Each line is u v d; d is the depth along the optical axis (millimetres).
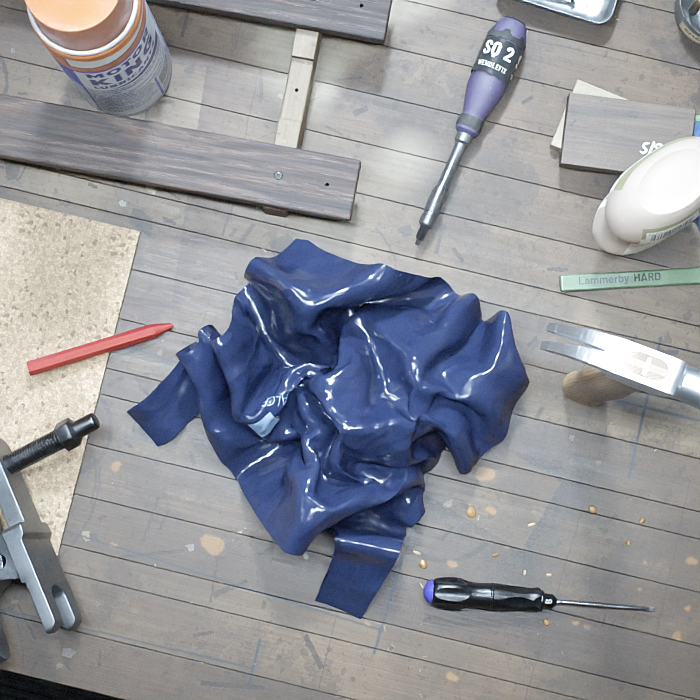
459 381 1324
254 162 1344
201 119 1398
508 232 1390
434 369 1333
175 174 1343
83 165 1344
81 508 1375
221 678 1364
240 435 1357
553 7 1401
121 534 1373
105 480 1376
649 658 1364
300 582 1369
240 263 1389
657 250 1388
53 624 1298
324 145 1396
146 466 1377
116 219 1392
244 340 1323
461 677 1363
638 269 1387
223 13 1361
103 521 1374
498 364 1327
